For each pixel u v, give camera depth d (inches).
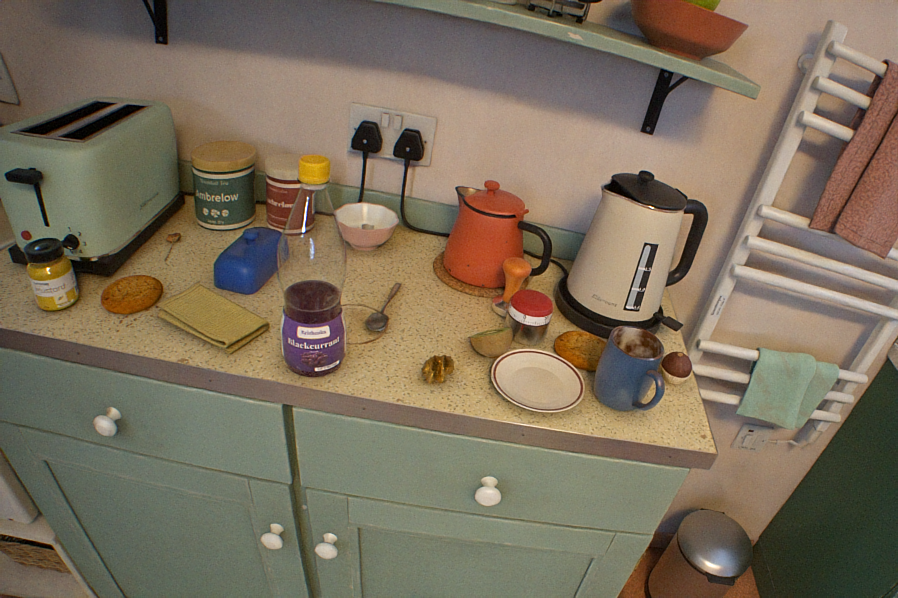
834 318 48.64
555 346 32.99
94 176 23.23
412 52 32.78
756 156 38.98
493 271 35.14
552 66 34.23
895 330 49.97
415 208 38.92
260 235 30.66
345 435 27.34
